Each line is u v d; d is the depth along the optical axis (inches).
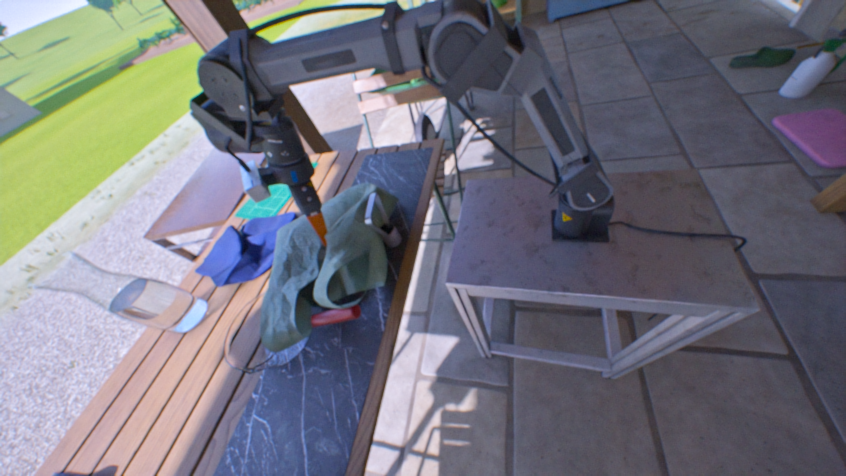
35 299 88.10
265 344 15.75
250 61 11.20
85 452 19.58
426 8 10.19
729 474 29.51
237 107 12.55
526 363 40.75
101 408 21.46
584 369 38.44
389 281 21.35
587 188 15.20
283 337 15.95
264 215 31.13
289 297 18.35
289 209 30.71
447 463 36.31
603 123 66.90
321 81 139.84
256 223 30.34
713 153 53.69
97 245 98.77
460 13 9.16
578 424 35.16
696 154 54.59
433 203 66.00
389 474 37.28
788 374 32.82
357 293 21.48
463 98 91.86
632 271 17.47
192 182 67.59
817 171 46.26
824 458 28.47
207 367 21.12
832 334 33.88
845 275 37.00
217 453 17.13
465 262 21.12
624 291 16.89
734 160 51.59
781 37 68.33
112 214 111.14
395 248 23.18
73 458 19.71
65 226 116.51
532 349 36.68
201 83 11.70
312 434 16.31
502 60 10.08
